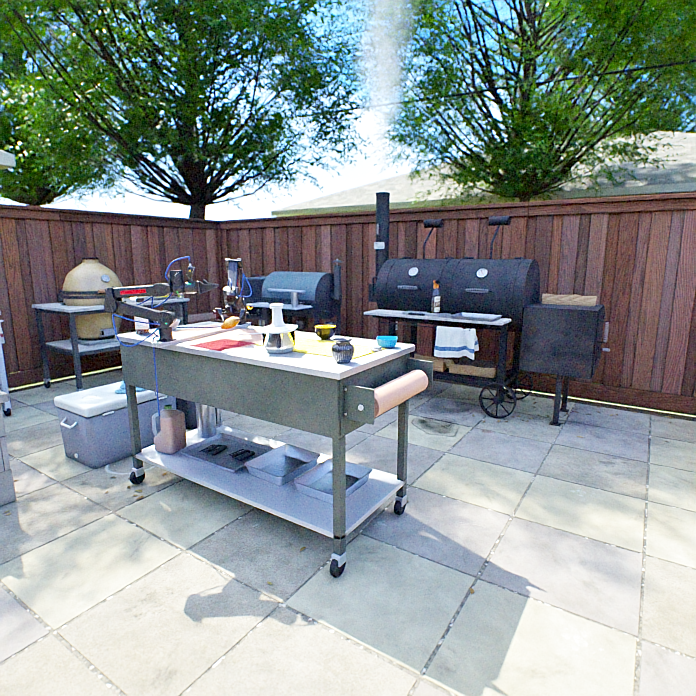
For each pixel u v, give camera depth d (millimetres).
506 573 1965
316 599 1817
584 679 1463
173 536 2224
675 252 3842
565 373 3564
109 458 2988
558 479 2804
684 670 1490
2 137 15151
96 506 2488
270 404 1987
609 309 4182
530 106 7959
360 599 1817
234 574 1960
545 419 3831
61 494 2611
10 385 4706
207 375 2189
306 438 3432
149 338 2448
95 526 2303
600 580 1918
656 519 2363
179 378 2314
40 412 3983
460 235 4828
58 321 5054
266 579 1930
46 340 4957
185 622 1697
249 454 2638
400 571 1980
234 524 2328
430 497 2593
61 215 4928
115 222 5430
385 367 2071
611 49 7069
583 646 1590
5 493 2490
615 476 2833
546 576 1945
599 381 4323
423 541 2191
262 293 5219
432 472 2894
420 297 4079
